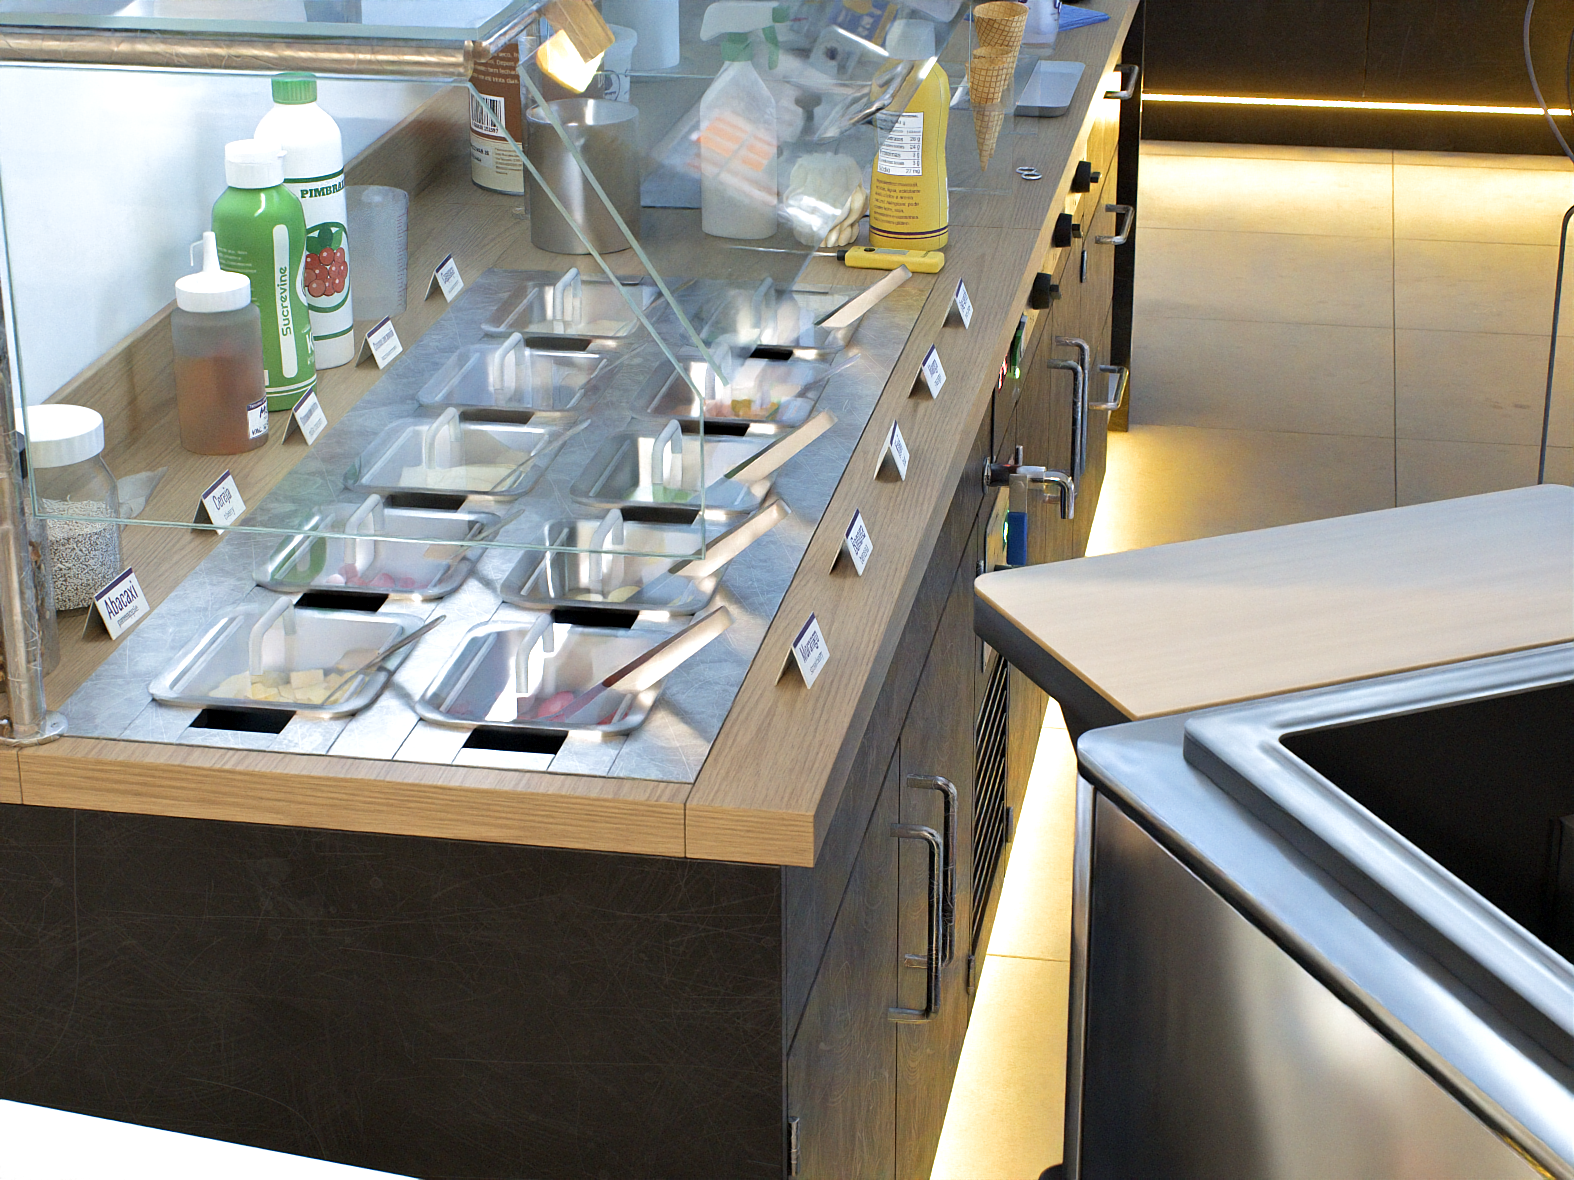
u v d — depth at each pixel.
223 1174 1.816
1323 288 6.230
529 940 2.056
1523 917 1.934
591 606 2.295
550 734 2.106
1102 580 2.083
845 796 2.269
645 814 2.004
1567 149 3.137
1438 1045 1.511
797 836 1.990
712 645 2.235
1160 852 1.754
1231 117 7.343
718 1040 2.059
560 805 2.012
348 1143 2.144
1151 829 1.761
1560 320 6.019
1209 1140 1.750
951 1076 3.145
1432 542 2.147
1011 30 3.510
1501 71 7.189
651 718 2.116
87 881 2.101
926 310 3.017
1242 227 6.664
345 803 2.041
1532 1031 1.514
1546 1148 1.427
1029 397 3.517
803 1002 2.132
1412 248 6.504
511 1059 2.094
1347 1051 1.587
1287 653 1.965
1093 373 4.492
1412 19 7.181
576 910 2.040
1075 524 4.334
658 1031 2.064
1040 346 3.613
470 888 2.049
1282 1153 1.670
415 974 2.082
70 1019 2.147
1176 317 6.048
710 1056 2.064
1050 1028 3.489
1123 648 1.974
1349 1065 1.587
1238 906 1.676
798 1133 2.103
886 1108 2.630
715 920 2.024
